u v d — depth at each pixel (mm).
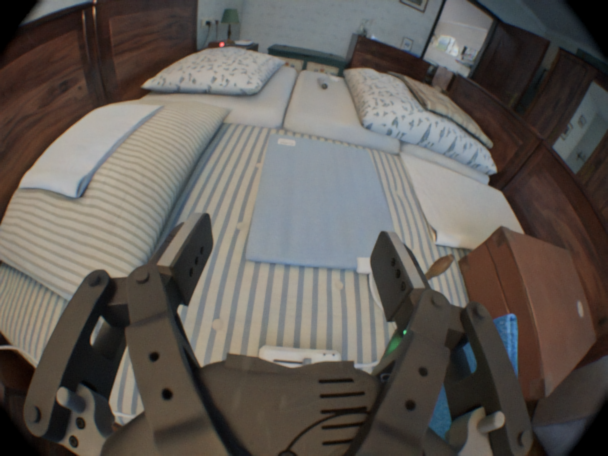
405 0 1463
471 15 2538
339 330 360
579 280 356
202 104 566
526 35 941
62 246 222
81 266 230
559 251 406
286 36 2036
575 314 262
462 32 3761
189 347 58
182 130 443
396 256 82
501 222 672
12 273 222
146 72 794
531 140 660
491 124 935
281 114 829
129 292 51
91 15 283
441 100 844
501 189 895
